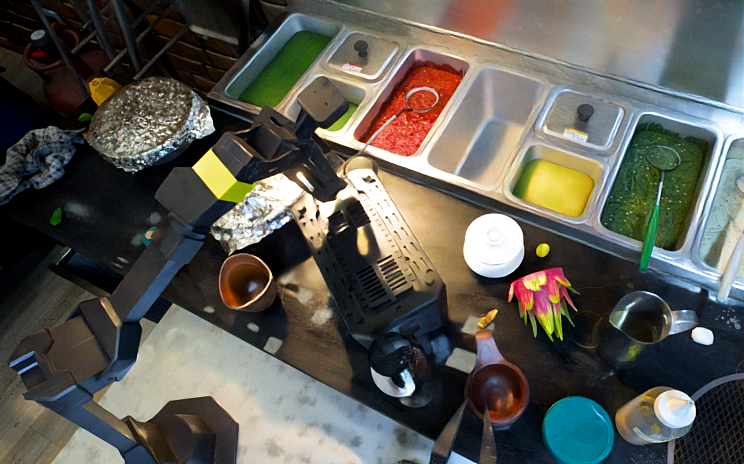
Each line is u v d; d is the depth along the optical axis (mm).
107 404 931
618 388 748
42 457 1643
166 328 993
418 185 955
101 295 1173
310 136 576
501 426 739
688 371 750
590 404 685
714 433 707
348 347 818
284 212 847
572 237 870
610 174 882
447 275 862
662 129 958
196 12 1380
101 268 1350
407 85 1091
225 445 868
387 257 698
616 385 750
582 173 936
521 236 808
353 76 1055
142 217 983
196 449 811
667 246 853
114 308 537
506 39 989
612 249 845
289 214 857
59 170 1039
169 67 1658
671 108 937
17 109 1805
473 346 800
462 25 1011
